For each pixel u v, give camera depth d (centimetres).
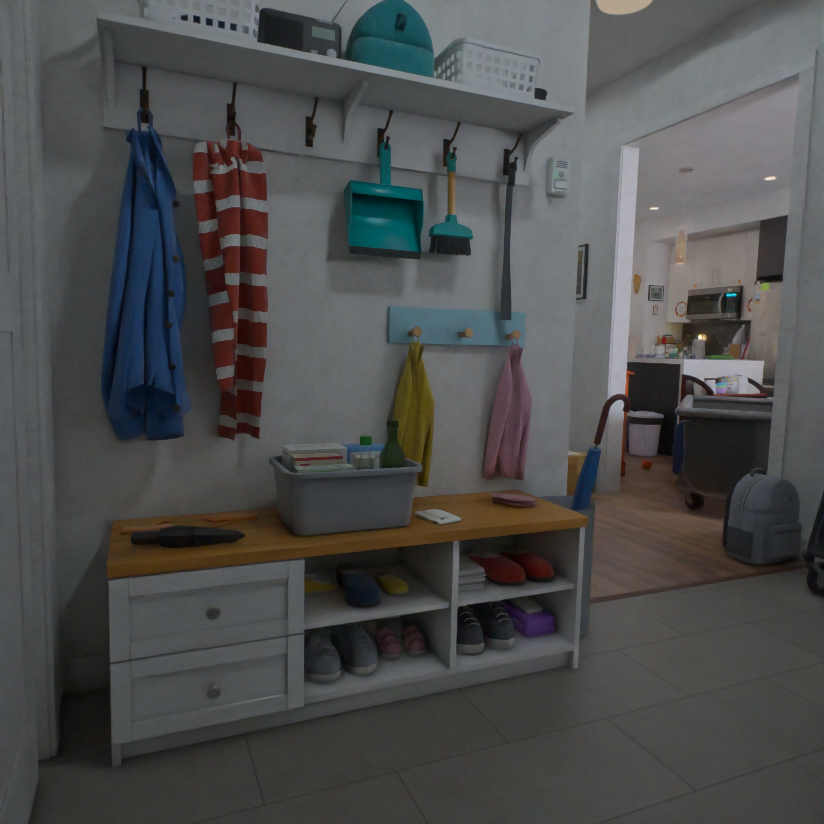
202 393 181.8
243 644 152.6
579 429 459.7
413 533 168.3
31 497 141.2
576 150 221.9
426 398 198.3
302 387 192.8
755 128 500.7
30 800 129.3
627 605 245.4
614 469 437.4
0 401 110.7
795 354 307.9
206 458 184.0
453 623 176.9
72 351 168.0
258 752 152.0
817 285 297.4
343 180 191.3
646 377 632.1
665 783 144.2
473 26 202.4
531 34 210.6
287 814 132.1
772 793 141.7
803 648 212.5
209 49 155.8
